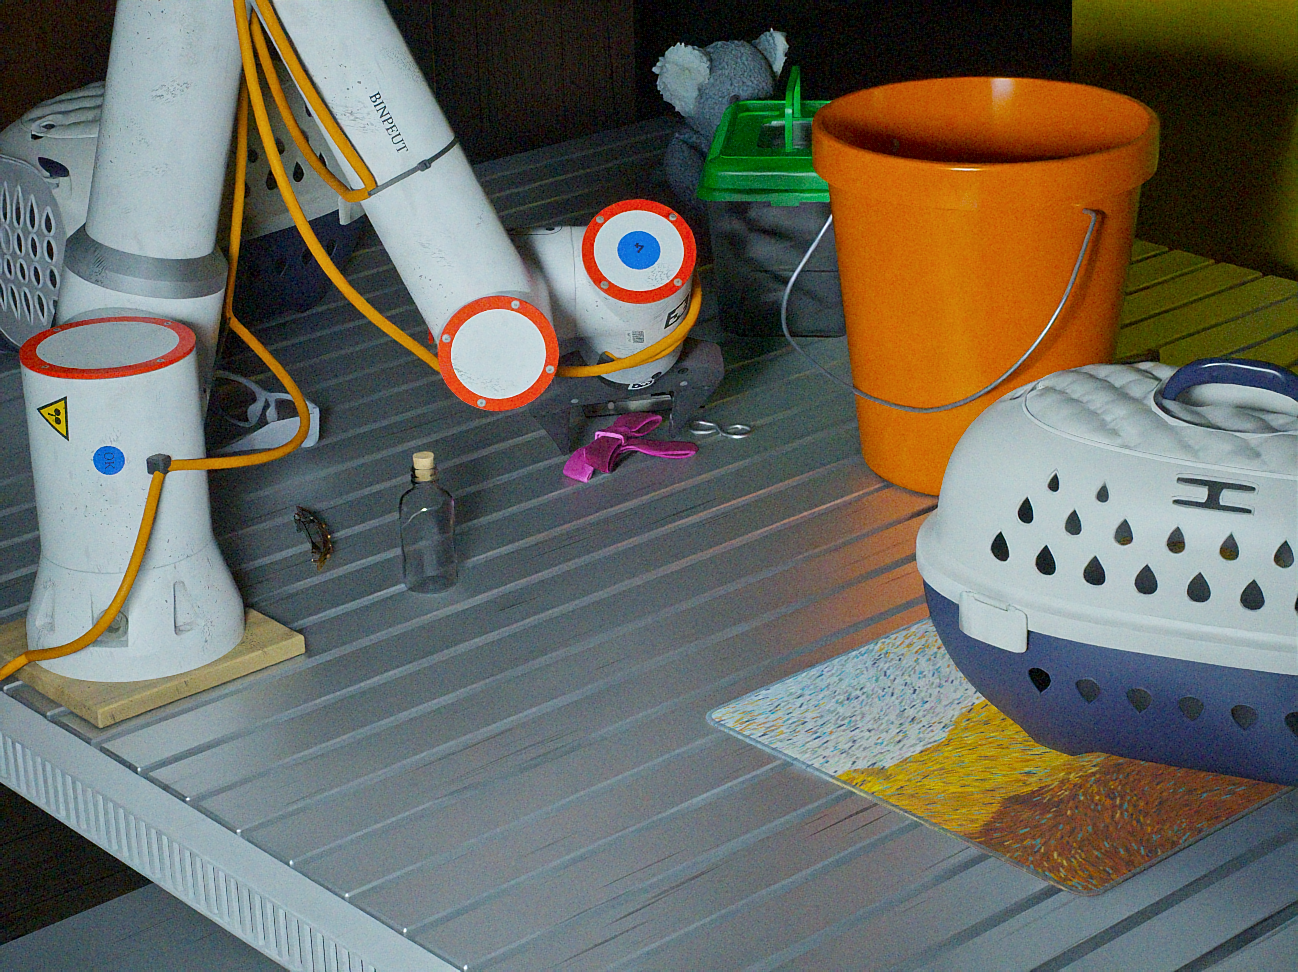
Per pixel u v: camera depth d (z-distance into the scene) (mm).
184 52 2003
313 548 2213
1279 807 1810
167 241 2052
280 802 1852
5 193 2557
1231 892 1717
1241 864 1759
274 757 1909
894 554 2184
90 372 1925
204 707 1979
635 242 2058
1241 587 1753
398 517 2287
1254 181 3004
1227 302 2693
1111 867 1744
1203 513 1756
